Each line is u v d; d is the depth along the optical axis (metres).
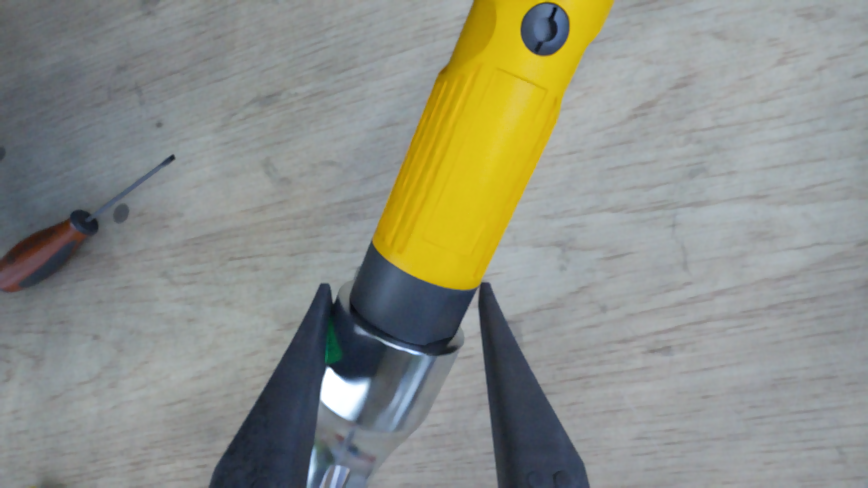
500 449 0.149
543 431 0.146
